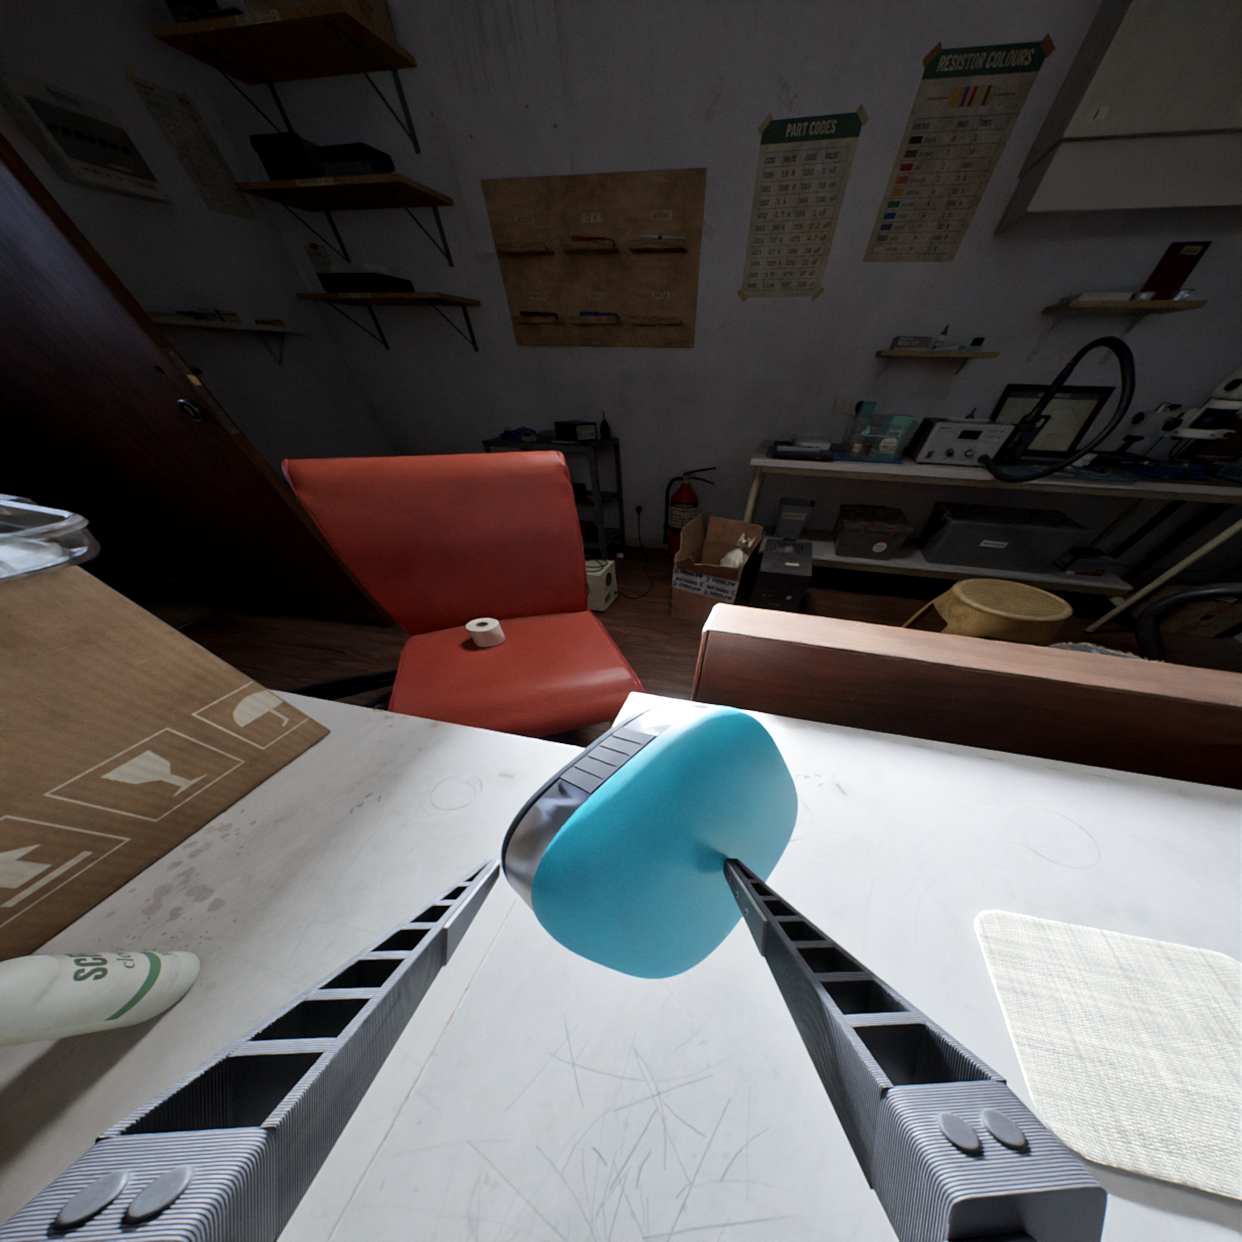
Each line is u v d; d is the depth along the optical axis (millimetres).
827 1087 67
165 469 1213
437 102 1260
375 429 2203
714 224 1346
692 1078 188
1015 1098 54
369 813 314
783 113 1144
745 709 544
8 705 203
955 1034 203
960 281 1333
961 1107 52
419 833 301
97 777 241
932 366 1524
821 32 1034
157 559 2230
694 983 217
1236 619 1685
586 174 1309
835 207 1261
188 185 1366
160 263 1354
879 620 1845
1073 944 234
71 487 2285
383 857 286
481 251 1529
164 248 1353
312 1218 166
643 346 1657
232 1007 219
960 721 453
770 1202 161
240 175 1473
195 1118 53
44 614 205
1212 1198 164
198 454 1135
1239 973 224
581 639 915
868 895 256
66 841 236
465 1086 185
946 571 1731
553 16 1096
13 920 225
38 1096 192
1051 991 216
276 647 1581
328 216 1539
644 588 2061
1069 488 1348
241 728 306
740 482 2052
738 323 1542
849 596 2034
